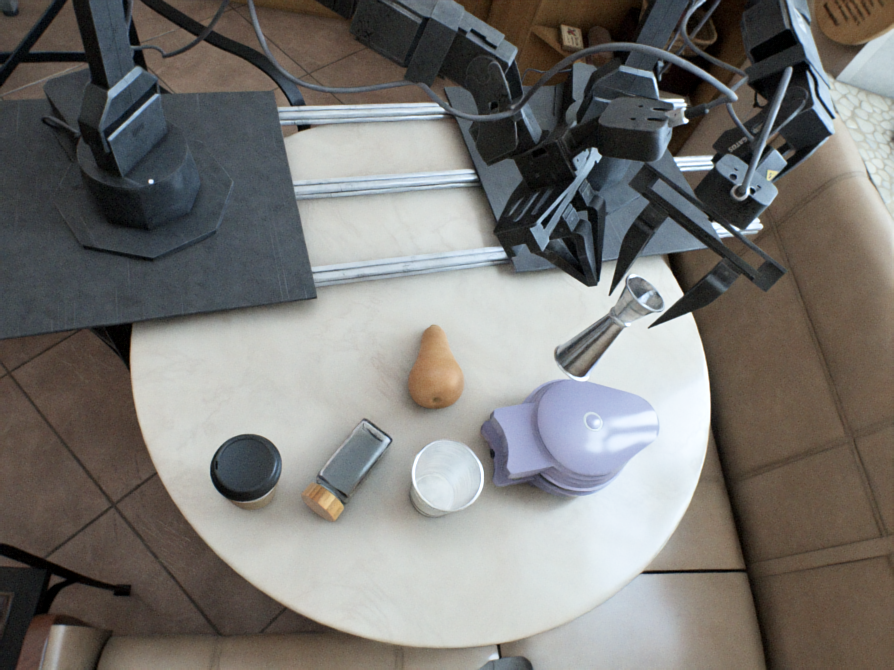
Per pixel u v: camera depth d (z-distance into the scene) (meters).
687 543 1.029
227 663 0.806
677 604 0.973
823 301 0.977
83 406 1.353
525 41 1.690
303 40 2.121
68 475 1.276
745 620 0.990
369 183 0.866
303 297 0.745
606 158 0.885
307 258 0.774
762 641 1.009
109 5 0.536
